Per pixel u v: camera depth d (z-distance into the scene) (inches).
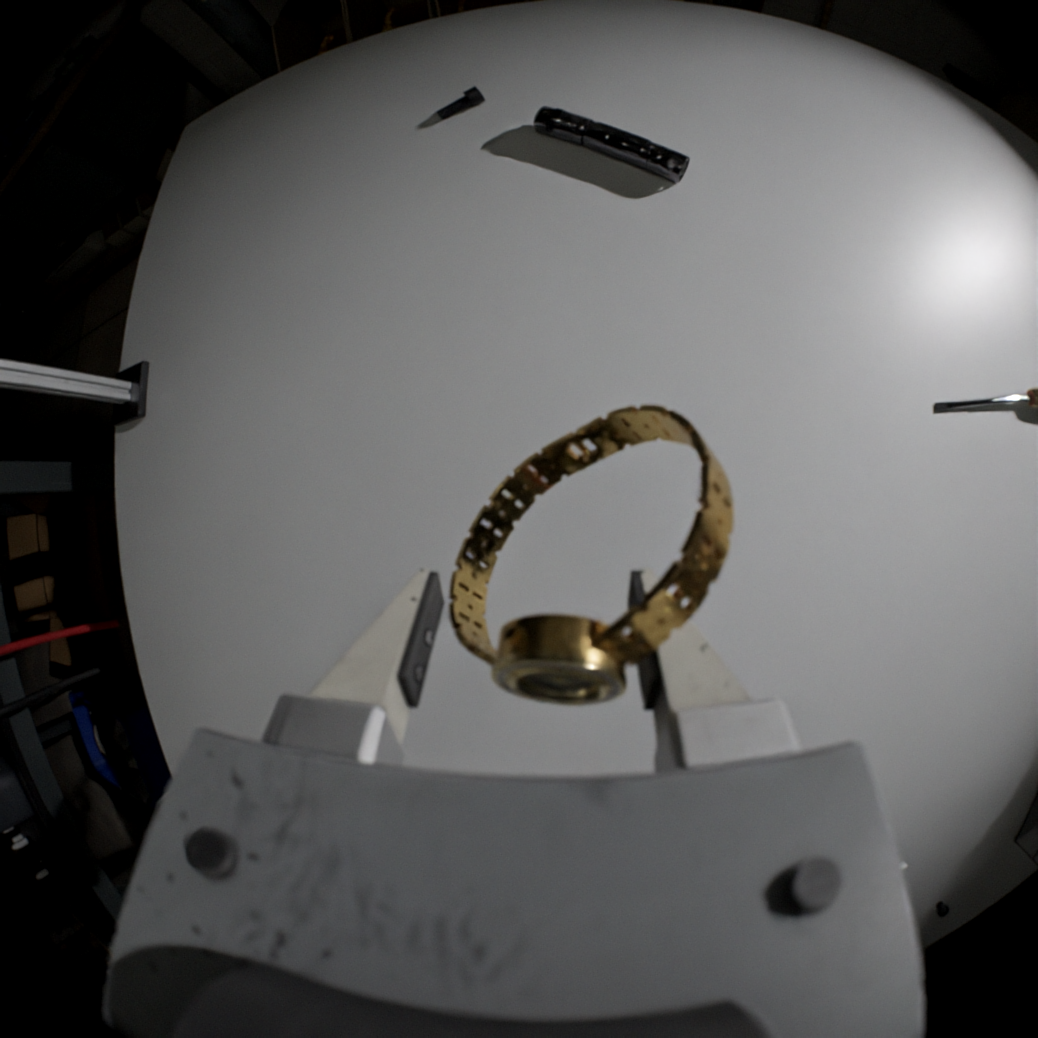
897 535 11.13
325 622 13.61
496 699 12.97
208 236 13.87
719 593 12.00
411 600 3.58
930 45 19.01
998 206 9.09
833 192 10.73
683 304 11.76
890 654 11.26
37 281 40.91
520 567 12.69
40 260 32.46
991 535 10.46
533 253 12.24
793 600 11.71
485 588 4.55
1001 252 9.43
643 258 11.83
